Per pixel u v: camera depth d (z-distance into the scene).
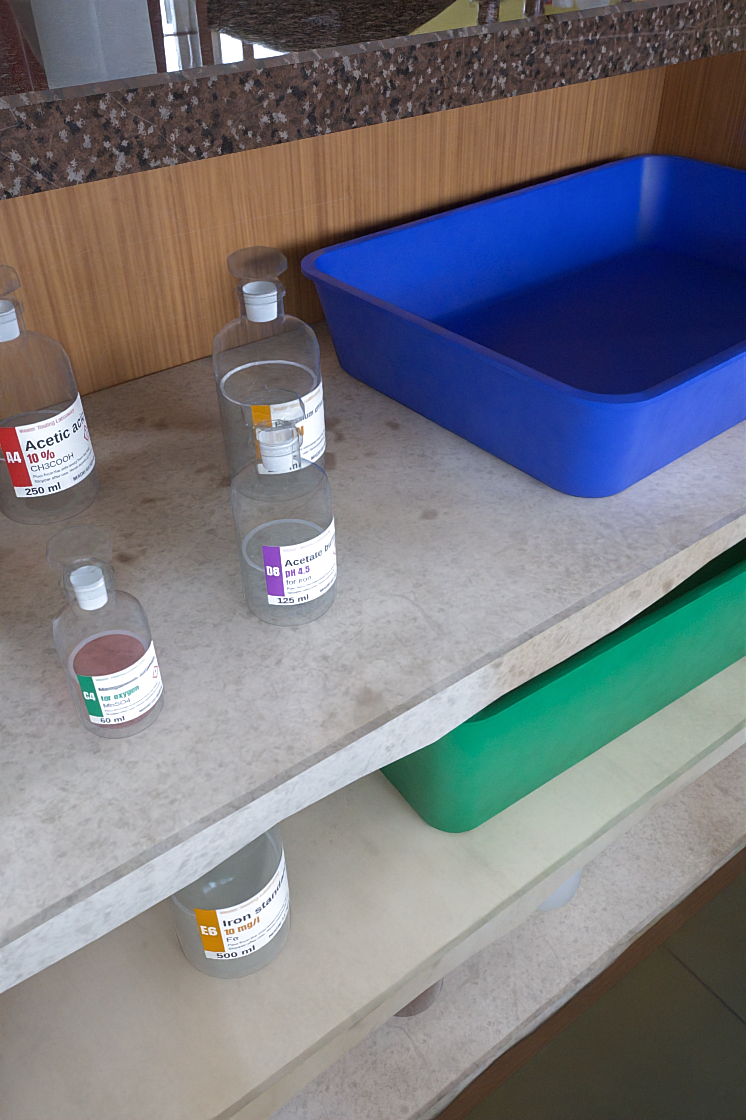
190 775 0.412
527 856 0.682
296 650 0.474
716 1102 0.859
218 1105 0.552
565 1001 0.854
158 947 0.631
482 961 0.877
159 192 0.659
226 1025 0.589
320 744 0.425
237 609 0.500
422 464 0.613
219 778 0.410
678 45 0.307
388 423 0.656
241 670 0.463
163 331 0.717
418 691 0.450
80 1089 0.560
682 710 0.793
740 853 0.995
